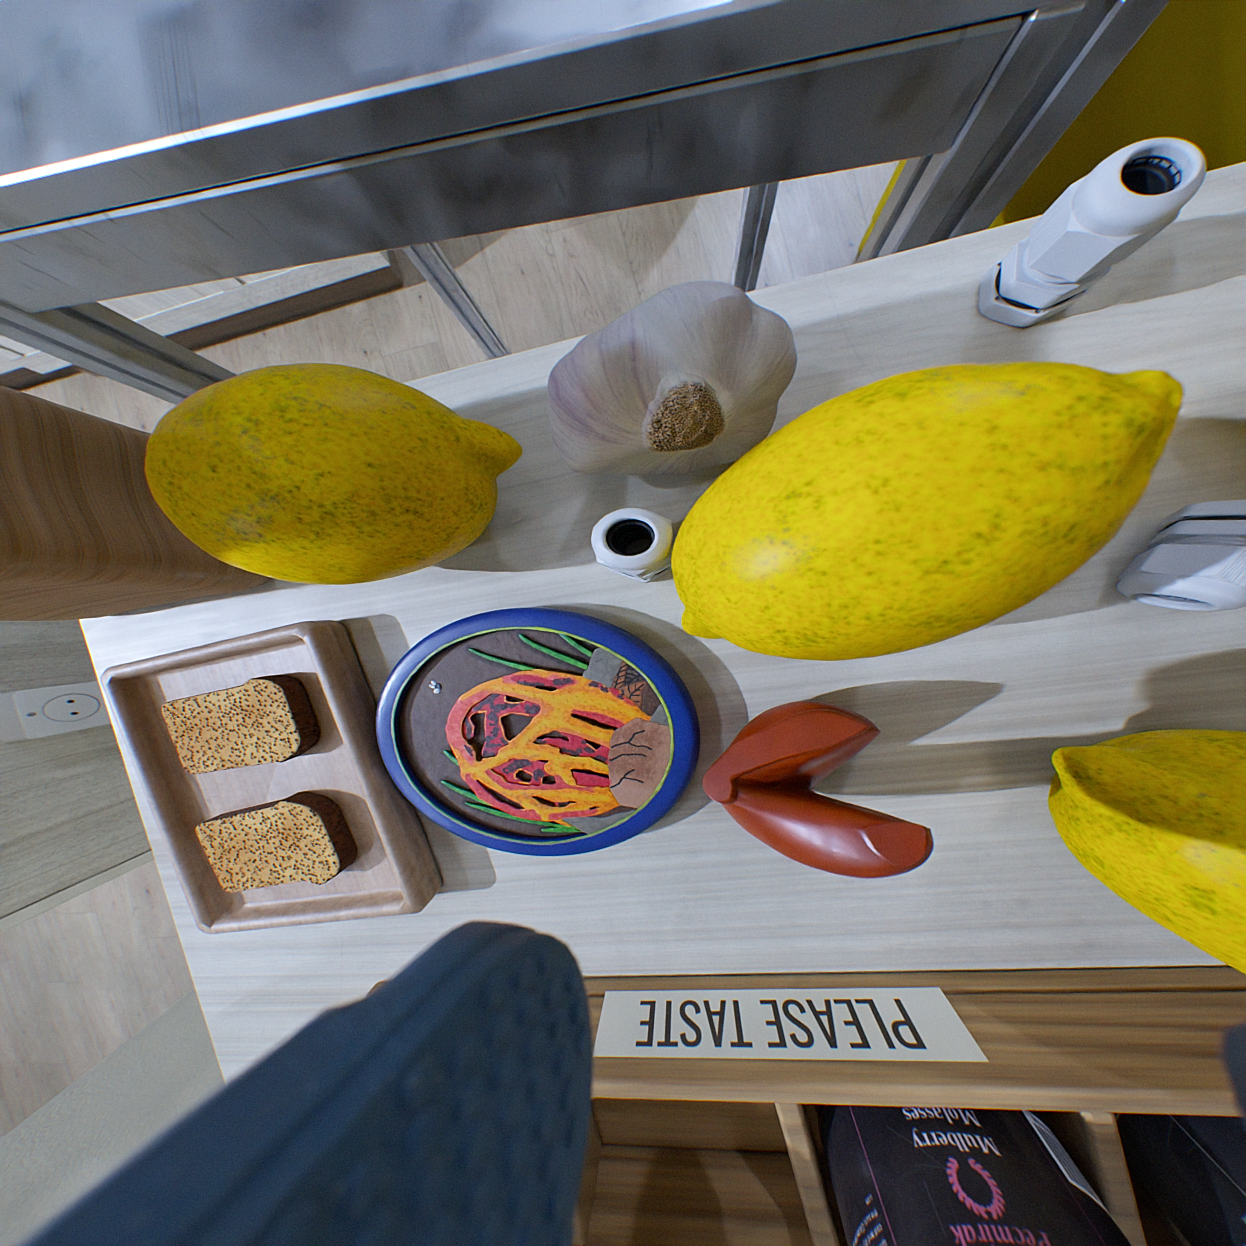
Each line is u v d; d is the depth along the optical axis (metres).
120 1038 1.441
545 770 0.141
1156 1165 0.103
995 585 0.062
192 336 1.170
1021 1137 0.104
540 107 0.134
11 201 0.158
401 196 0.162
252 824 0.155
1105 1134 0.104
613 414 0.096
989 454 0.055
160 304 1.018
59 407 0.115
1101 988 0.126
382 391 0.093
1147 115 0.575
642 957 0.154
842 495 0.063
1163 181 0.091
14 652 0.441
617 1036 0.133
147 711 0.168
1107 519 0.057
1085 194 0.092
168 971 1.389
